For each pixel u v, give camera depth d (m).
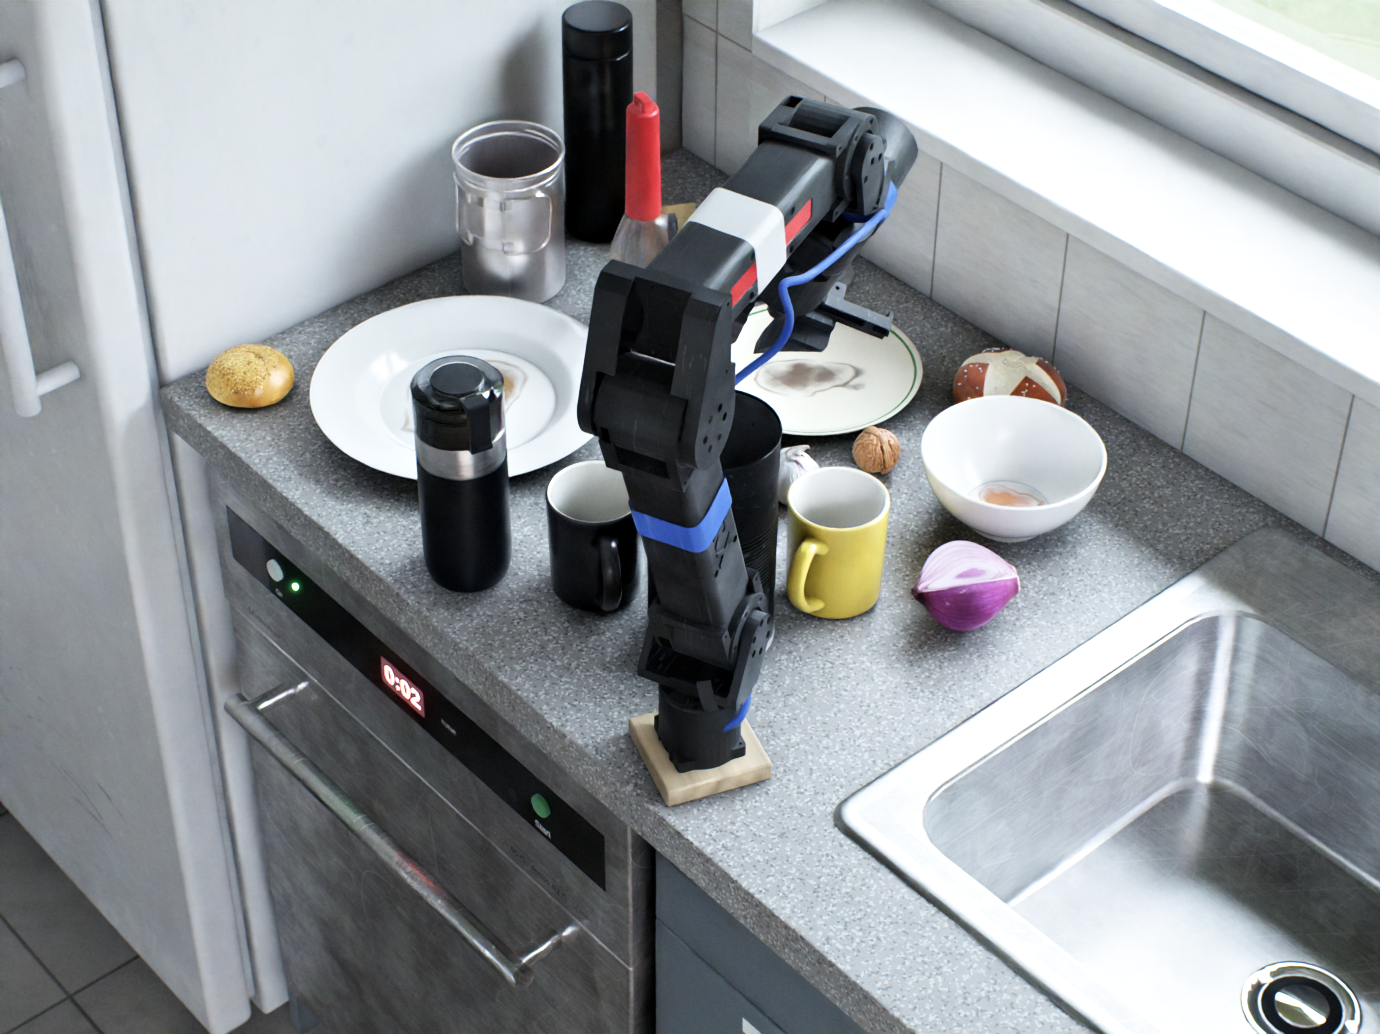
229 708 2.362
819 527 1.966
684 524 1.688
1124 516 2.122
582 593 2.020
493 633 2.017
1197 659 2.050
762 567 1.936
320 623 2.257
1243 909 2.016
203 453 2.250
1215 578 2.058
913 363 2.256
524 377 2.264
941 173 2.275
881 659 1.991
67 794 2.837
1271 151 2.181
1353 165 2.118
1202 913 2.013
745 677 1.830
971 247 2.286
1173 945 1.988
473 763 2.130
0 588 2.705
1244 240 2.124
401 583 2.064
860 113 1.737
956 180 2.263
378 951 2.502
